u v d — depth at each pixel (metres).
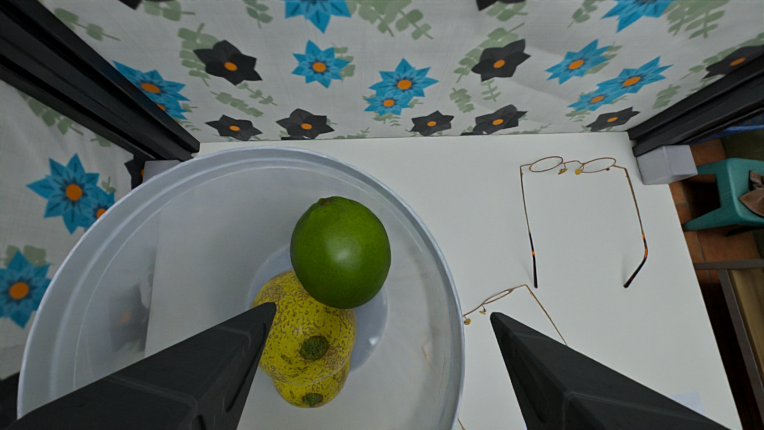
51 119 0.216
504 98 0.301
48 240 0.210
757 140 1.277
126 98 0.245
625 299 0.337
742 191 1.120
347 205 0.160
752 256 1.273
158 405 0.051
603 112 0.339
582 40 0.231
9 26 0.159
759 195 1.081
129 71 0.235
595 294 0.337
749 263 0.994
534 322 0.326
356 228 0.152
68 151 0.228
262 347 0.086
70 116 0.226
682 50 0.248
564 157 0.376
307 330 0.162
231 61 0.231
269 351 0.162
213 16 0.192
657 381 0.318
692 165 0.342
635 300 0.338
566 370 0.067
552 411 0.064
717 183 1.167
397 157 0.363
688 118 0.324
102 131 0.249
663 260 0.351
